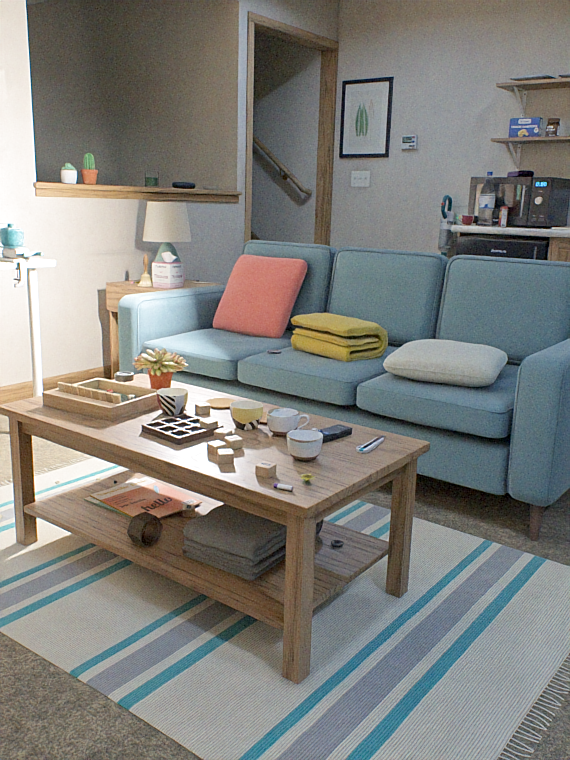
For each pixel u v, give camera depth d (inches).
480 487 92.45
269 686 62.34
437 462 95.53
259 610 64.40
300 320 113.68
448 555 86.50
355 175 214.16
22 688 61.57
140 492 88.18
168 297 130.51
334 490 60.93
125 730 57.08
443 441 94.46
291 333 134.01
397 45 199.64
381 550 76.17
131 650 66.70
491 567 83.97
